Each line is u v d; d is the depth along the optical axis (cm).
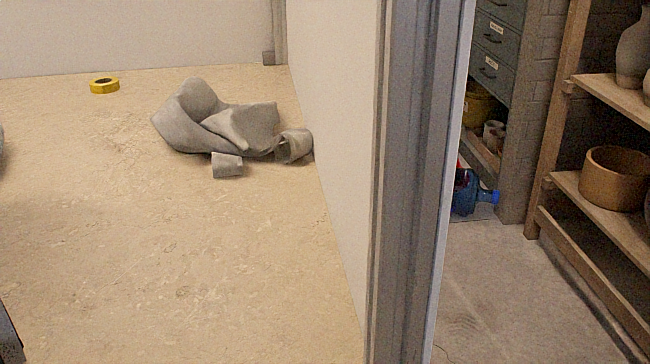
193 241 68.0
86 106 108.2
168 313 56.9
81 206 75.4
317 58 72.2
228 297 59.0
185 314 56.8
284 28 125.4
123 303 58.2
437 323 167.9
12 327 36.1
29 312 57.0
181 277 62.0
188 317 56.4
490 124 254.9
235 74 123.8
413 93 24.6
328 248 66.5
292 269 63.1
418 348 32.2
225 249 66.5
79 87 118.1
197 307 57.7
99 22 121.6
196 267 63.5
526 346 158.9
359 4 42.6
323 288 60.2
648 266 143.4
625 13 175.9
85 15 120.3
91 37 122.9
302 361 51.2
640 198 163.5
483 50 224.5
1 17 117.8
